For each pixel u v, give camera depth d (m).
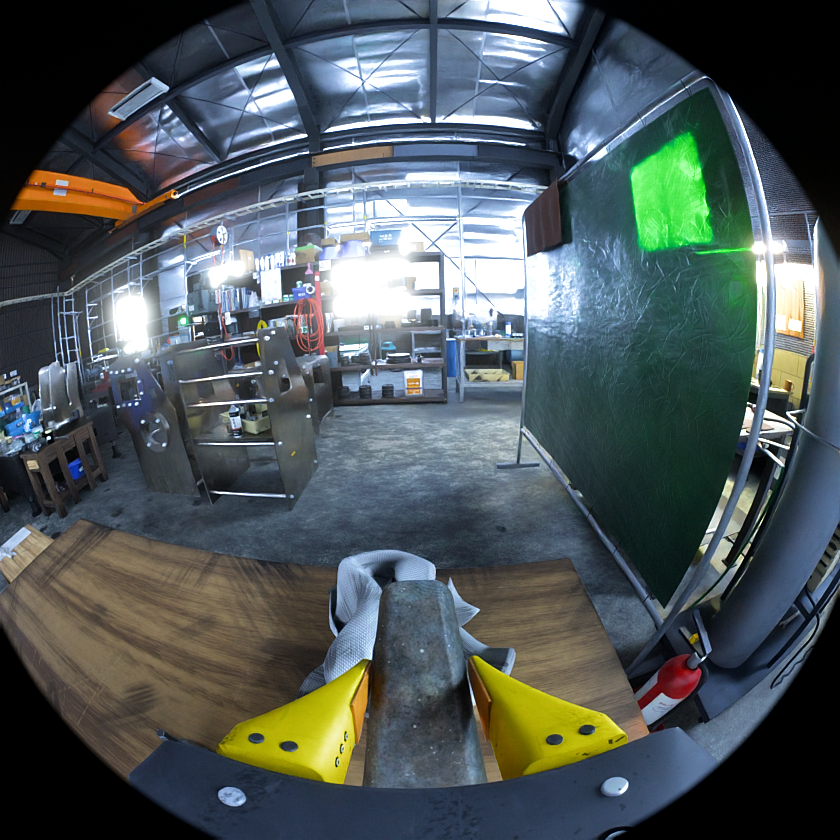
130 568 0.316
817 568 0.310
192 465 2.528
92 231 5.553
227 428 1.774
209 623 0.265
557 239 1.276
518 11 1.679
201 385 2.368
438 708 0.090
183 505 1.885
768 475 0.821
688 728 0.397
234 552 1.482
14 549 0.559
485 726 0.074
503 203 5.961
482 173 5.713
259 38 2.034
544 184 5.695
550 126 4.549
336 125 5.096
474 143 4.984
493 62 3.231
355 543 1.610
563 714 0.057
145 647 0.206
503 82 3.786
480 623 0.285
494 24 2.139
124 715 0.116
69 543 0.321
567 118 4.104
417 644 0.109
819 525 0.261
